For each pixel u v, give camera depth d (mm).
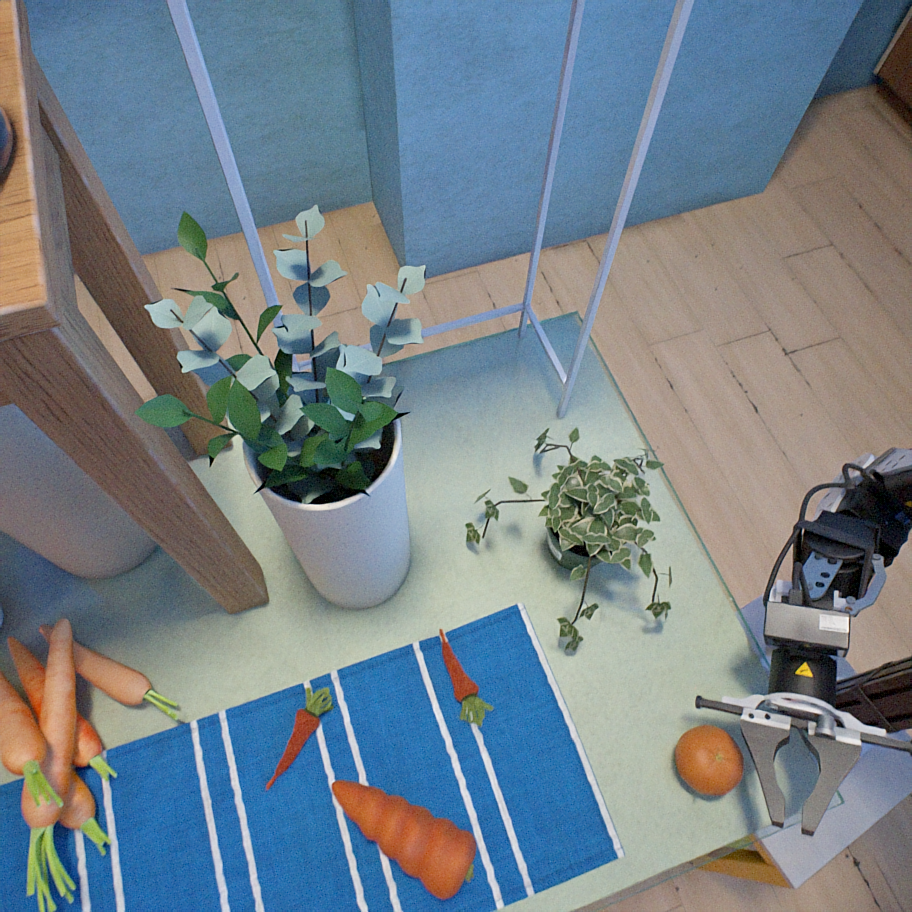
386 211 2154
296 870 658
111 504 689
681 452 1921
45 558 805
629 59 1744
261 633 770
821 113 2599
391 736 715
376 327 481
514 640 762
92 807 662
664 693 748
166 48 1718
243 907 644
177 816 678
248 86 1868
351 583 686
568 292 2178
